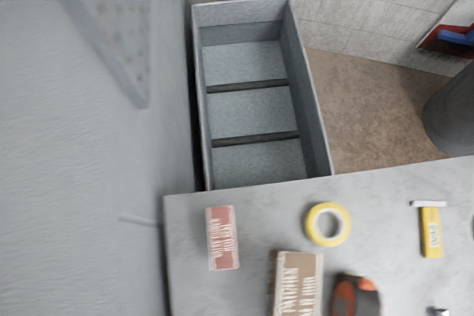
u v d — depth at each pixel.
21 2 0.152
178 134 0.723
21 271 0.132
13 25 0.145
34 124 0.158
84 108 0.227
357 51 1.494
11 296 0.123
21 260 0.133
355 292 0.302
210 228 0.335
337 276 0.366
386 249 0.376
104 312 0.211
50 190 0.167
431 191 0.401
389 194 0.400
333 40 1.452
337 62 1.521
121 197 0.289
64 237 0.175
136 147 0.362
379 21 1.260
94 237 0.217
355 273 0.354
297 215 0.390
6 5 0.140
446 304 0.353
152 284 0.348
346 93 1.464
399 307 0.353
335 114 1.426
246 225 0.385
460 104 1.129
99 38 0.239
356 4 1.197
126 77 0.302
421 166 0.413
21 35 0.151
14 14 0.146
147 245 0.354
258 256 0.373
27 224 0.142
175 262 0.369
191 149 0.969
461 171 0.411
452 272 0.366
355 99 1.455
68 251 0.177
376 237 0.381
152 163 0.434
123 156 0.310
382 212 0.392
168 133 0.591
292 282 0.285
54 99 0.182
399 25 1.254
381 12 1.207
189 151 0.908
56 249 0.165
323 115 1.424
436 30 1.207
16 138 0.141
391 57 1.478
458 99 1.138
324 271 0.368
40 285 0.144
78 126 0.214
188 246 0.376
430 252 0.364
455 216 0.390
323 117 1.420
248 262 0.371
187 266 0.368
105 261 0.230
